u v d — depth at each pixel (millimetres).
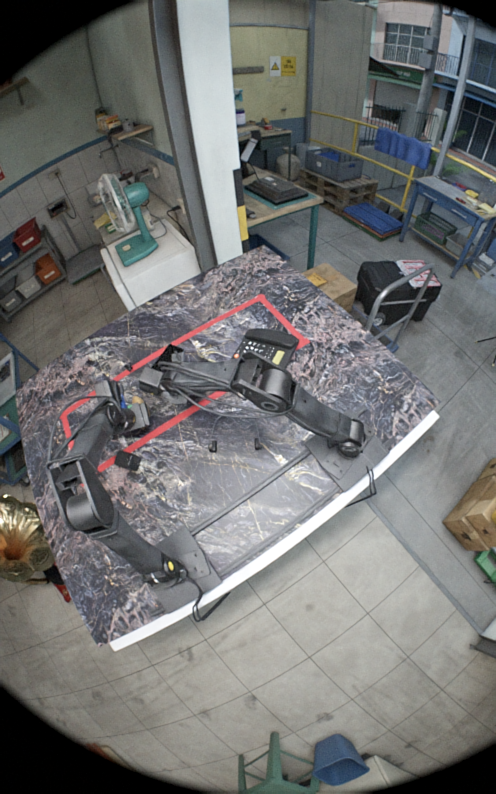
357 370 985
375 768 518
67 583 606
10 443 1142
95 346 1043
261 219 1533
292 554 1381
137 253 1258
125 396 931
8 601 1026
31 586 1132
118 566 657
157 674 985
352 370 985
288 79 2384
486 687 838
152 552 516
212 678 1008
